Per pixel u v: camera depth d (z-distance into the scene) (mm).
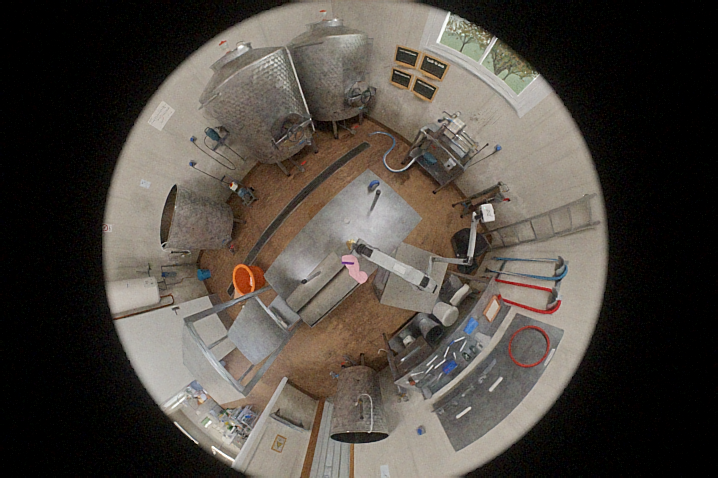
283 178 1741
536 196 515
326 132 1778
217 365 198
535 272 573
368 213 908
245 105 425
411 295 1040
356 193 913
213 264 1687
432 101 798
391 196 913
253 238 1705
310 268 893
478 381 426
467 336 786
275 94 501
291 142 1061
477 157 981
